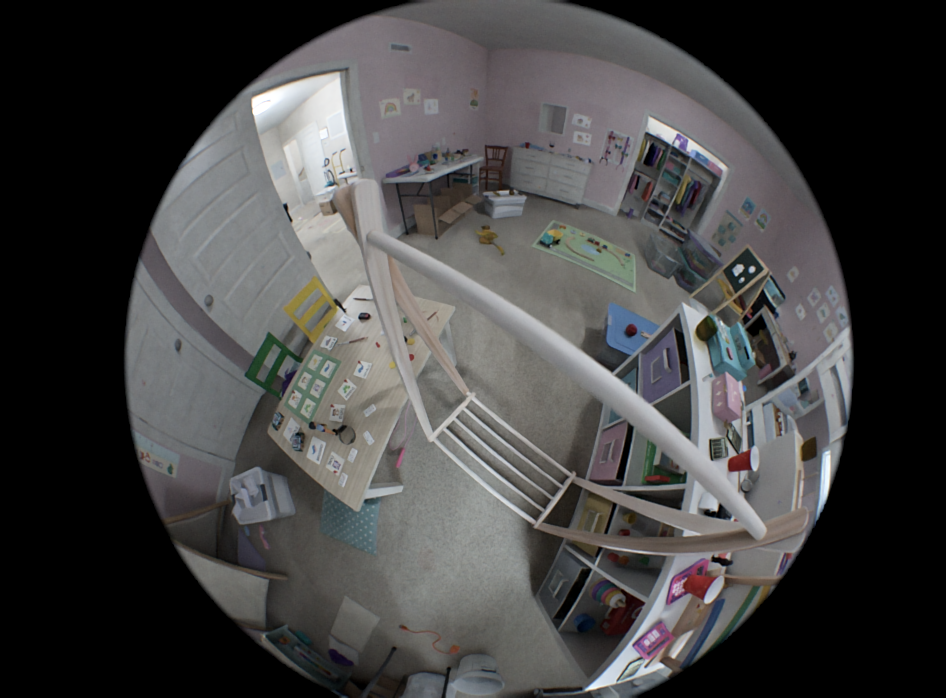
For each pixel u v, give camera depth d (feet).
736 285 3.711
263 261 2.596
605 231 8.006
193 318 1.336
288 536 2.252
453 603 2.171
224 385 2.458
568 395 4.207
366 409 2.262
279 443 1.922
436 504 3.148
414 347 2.717
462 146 7.128
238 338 2.388
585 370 0.493
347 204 0.658
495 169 7.877
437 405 4.025
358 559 2.412
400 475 3.347
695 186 5.468
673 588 0.623
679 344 2.576
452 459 3.555
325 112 4.164
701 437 1.329
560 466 3.230
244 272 2.197
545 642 1.580
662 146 5.358
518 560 2.679
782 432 1.931
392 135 3.937
